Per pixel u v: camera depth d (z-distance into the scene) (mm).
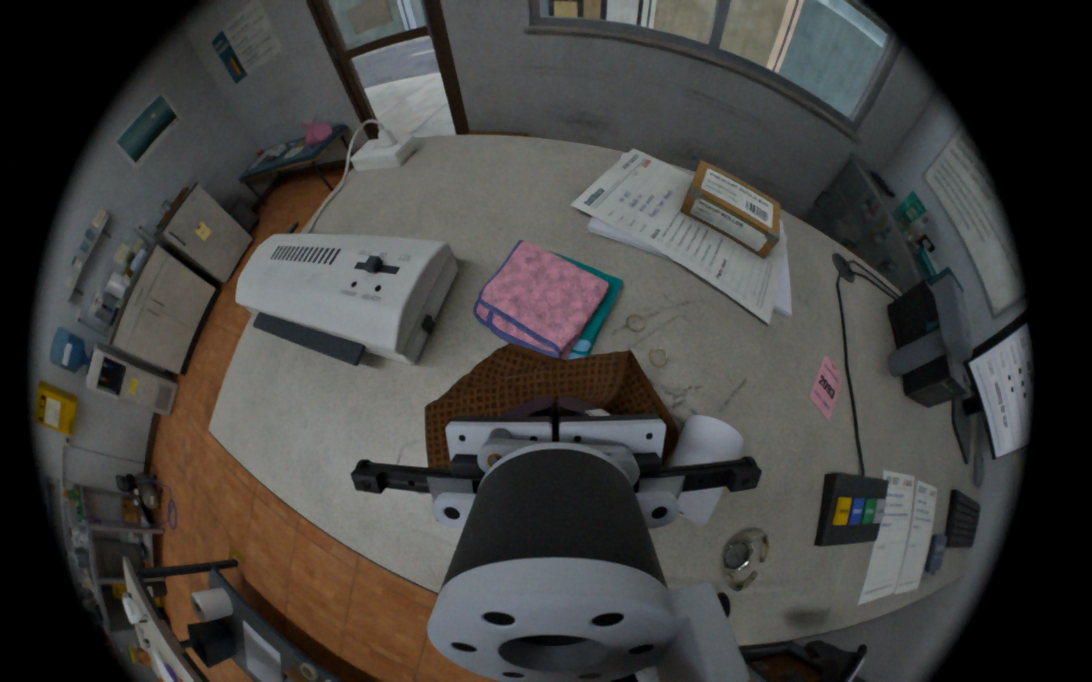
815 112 603
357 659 865
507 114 1345
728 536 237
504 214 370
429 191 400
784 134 826
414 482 115
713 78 762
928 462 201
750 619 201
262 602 931
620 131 1275
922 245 395
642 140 1282
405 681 836
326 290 266
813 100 563
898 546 174
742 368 288
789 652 637
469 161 419
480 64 1028
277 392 313
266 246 310
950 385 147
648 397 279
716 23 488
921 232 417
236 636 664
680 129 1121
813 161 849
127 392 847
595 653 51
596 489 70
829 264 330
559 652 56
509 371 296
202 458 1203
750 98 759
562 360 284
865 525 194
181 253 1167
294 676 608
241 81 798
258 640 677
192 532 1036
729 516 243
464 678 851
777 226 284
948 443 194
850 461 238
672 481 103
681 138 1171
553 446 89
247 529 1067
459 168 414
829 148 716
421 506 266
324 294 265
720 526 241
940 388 170
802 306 308
